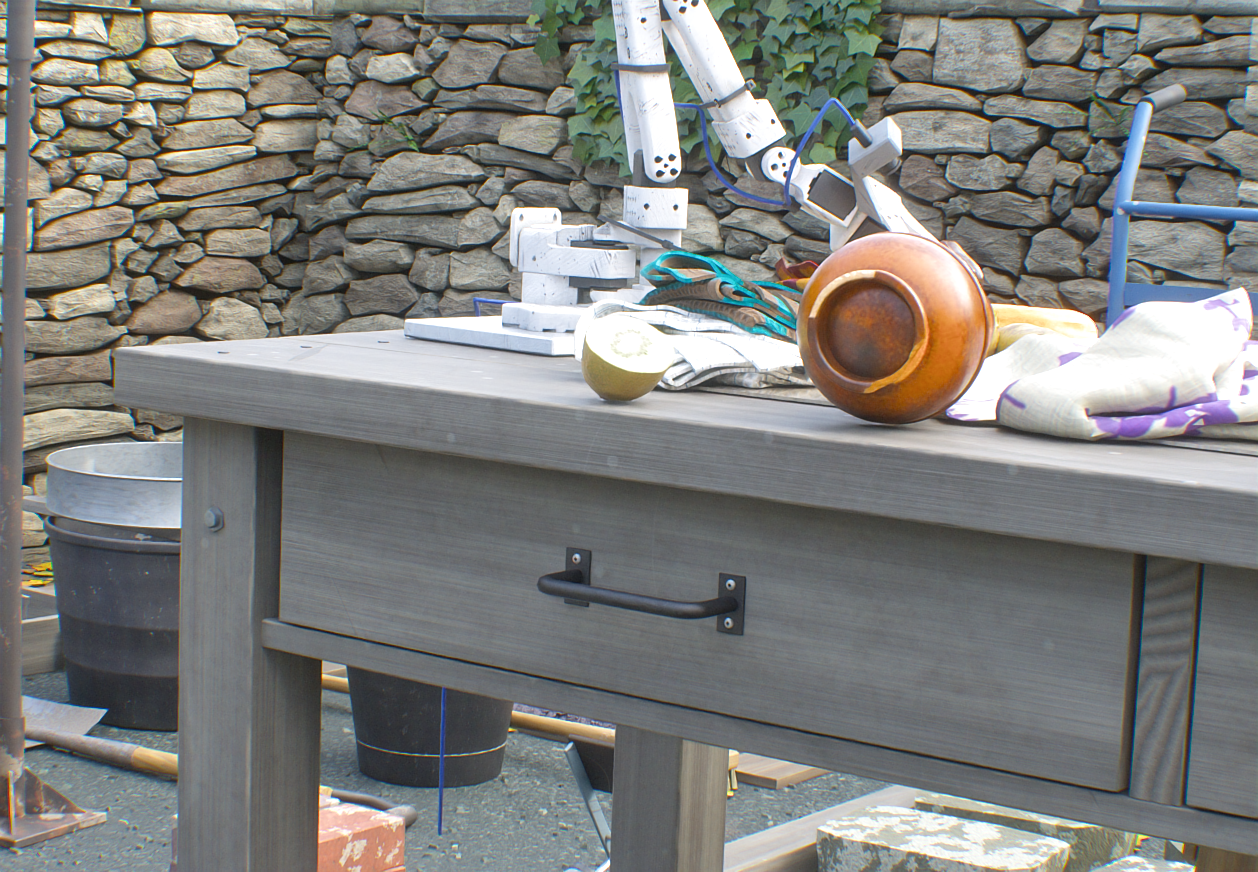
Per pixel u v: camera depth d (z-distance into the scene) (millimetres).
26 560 5765
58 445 5827
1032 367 1555
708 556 1460
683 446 1422
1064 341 1553
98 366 5874
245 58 6108
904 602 1382
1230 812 1272
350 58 6152
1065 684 1326
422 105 5942
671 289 1658
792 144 5266
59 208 5784
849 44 5158
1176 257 4802
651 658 1489
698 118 5400
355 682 3998
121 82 5905
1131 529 1259
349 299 6075
